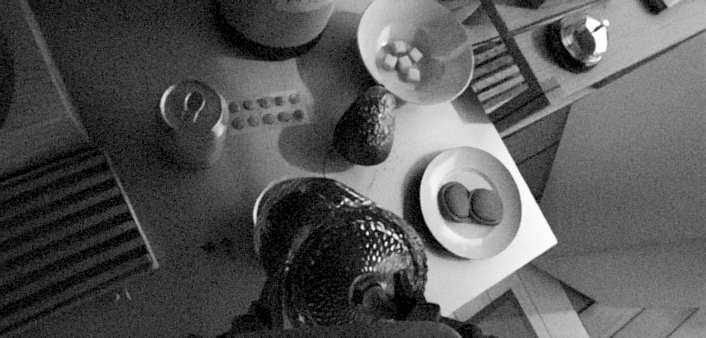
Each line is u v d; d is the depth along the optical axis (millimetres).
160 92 539
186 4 576
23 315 426
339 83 613
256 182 547
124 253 482
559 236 1534
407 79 630
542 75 618
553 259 1509
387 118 535
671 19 735
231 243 520
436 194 605
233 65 575
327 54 619
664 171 1259
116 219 488
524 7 640
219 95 441
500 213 621
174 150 458
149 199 506
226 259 515
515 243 633
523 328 1606
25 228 445
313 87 600
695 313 1869
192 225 513
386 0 604
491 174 636
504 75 982
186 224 512
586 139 1690
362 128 525
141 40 548
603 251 1313
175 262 498
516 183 636
